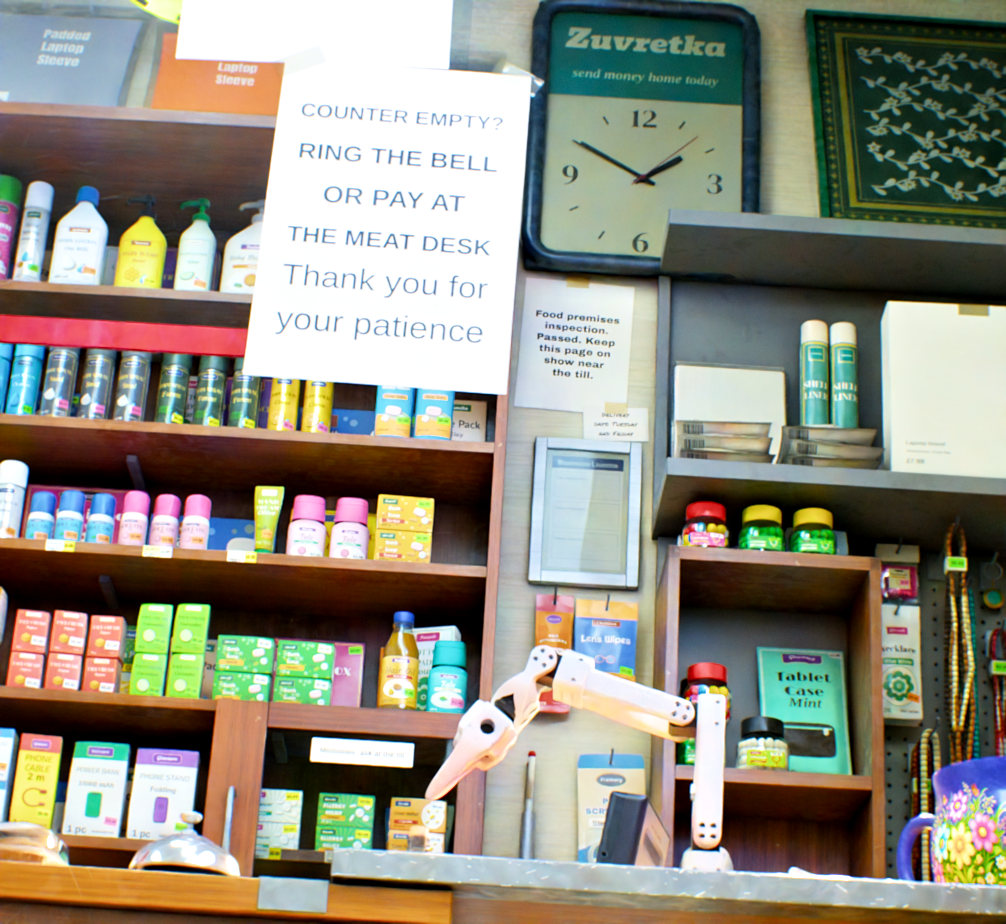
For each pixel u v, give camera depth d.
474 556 3.598
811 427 3.410
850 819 3.374
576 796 3.445
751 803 3.322
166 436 3.454
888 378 3.478
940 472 3.402
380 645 3.533
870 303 3.797
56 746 3.262
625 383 3.736
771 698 3.438
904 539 3.555
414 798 3.262
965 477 3.383
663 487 3.423
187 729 3.357
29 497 3.582
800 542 3.394
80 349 3.725
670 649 3.303
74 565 3.412
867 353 3.758
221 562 3.363
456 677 3.309
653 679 3.511
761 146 3.936
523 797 3.443
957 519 3.442
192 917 1.502
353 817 3.246
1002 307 3.518
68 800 3.244
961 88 3.923
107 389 3.514
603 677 1.995
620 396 3.726
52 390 3.486
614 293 3.806
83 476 3.619
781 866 3.373
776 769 3.250
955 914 1.497
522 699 1.992
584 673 1.996
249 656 3.335
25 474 3.474
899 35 4.014
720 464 3.383
